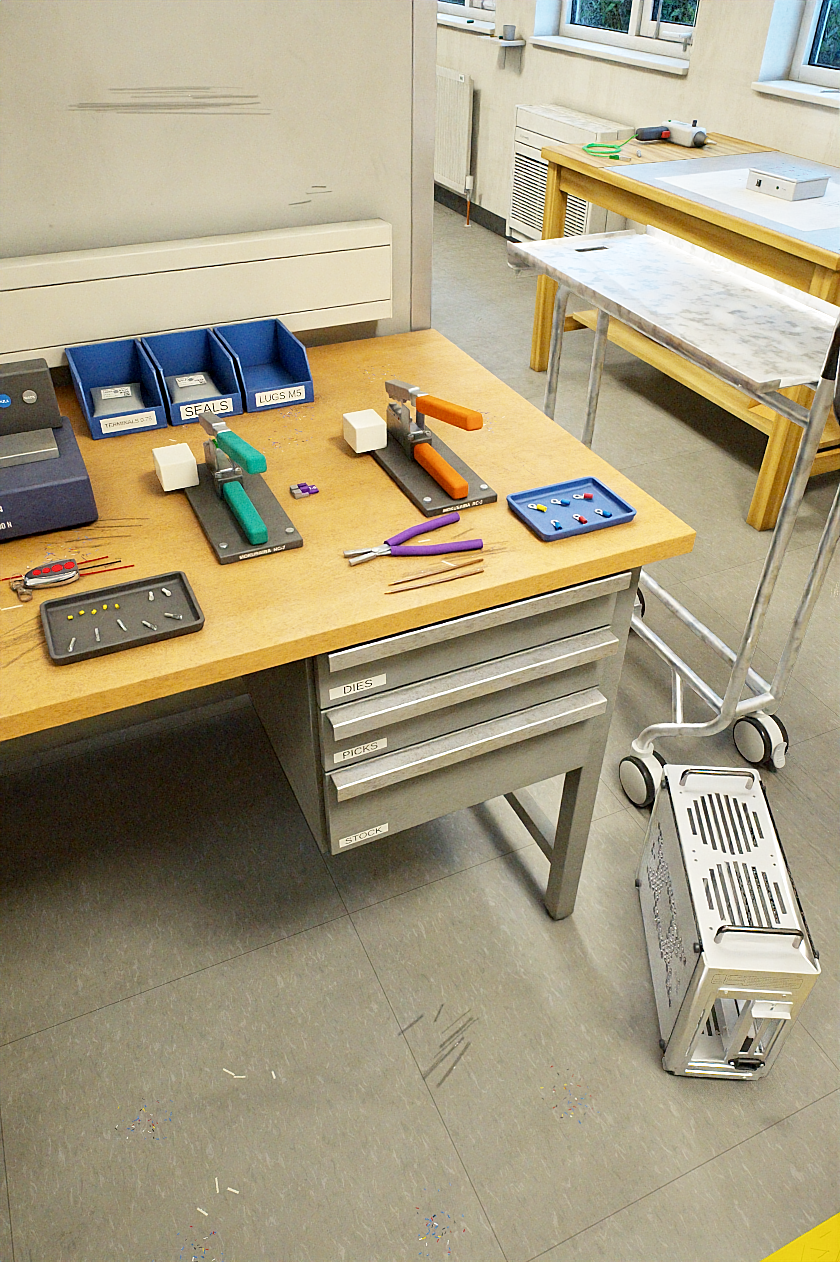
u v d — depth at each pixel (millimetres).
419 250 1555
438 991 1540
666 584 2486
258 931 1627
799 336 1467
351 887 1702
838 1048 1470
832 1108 1395
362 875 1724
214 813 1838
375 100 1392
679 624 2346
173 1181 1305
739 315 1542
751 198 2630
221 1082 1416
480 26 4780
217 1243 1245
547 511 1134
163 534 1088
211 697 1949
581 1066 1442
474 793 1273
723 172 2895
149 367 1301
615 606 1201
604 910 1669
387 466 1205
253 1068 1434
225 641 930
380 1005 1519
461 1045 1467
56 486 1047
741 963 1245
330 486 1183
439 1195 1295
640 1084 1421
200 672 908
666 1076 1431
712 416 3327
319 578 1020
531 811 1645
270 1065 1438
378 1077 1425
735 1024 1360
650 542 1086
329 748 1095
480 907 1671
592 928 1639
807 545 2649
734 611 2393
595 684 1247
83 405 1284
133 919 1643
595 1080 1425
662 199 2696
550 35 4453
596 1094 1408
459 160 5197
